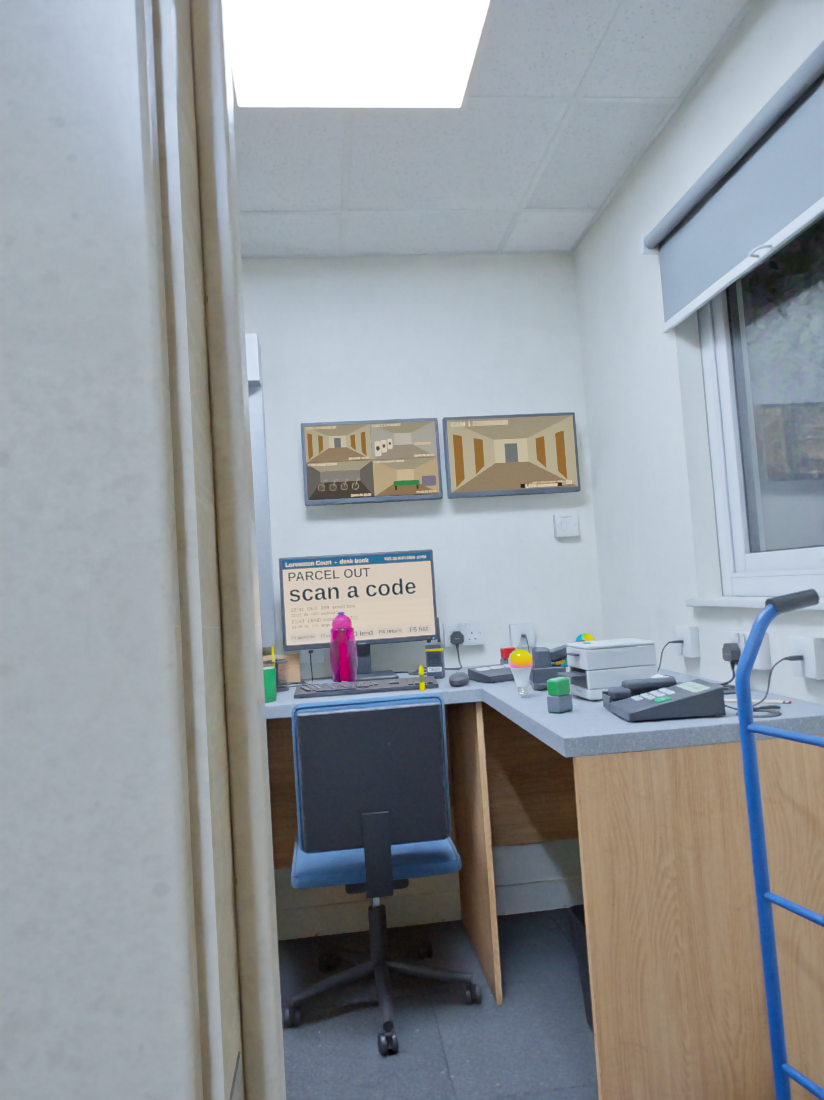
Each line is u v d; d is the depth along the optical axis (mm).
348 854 2201
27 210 239
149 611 235
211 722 261
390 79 1879
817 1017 1496
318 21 1673
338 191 2453
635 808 1486
